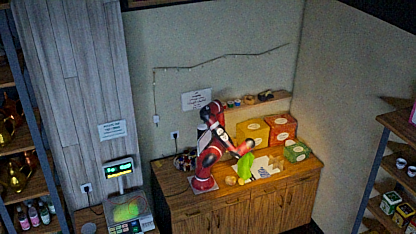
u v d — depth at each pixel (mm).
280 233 3994
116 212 2938
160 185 3344
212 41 3226
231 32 3249
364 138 3015
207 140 3124
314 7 3255
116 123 2841
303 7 3388
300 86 3705
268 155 3661
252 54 3447
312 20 3318
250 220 3584
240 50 3377
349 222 3424
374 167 2453
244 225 3590
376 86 2778
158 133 3517
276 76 3685
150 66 3132
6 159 3058
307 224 4021
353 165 3210
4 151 2470
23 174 2738
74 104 2645
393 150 2748
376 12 2626
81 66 2524
